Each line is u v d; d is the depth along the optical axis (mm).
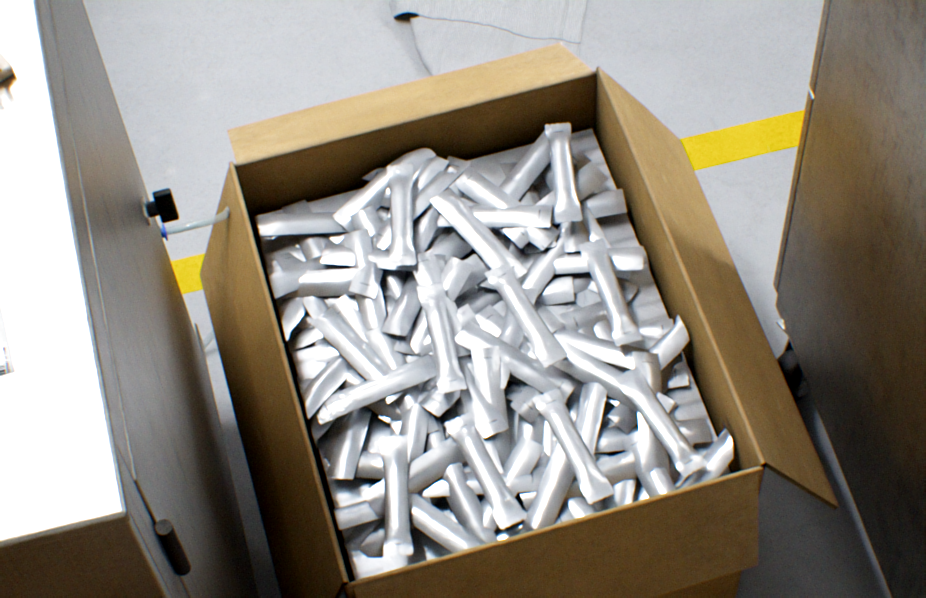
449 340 1739
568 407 1751
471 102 1845
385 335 1769
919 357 1552
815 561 1965
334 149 1840
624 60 2325
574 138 1918
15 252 971
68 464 904
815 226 1763
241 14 2395
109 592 964
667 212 1776
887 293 1596
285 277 1806
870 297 1647
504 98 1849
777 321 1977
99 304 1021
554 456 1691
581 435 1710
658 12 2363
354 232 1826
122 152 1473
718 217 2197
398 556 1686
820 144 1683
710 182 2224
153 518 1023
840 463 1878
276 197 1881
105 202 1206
